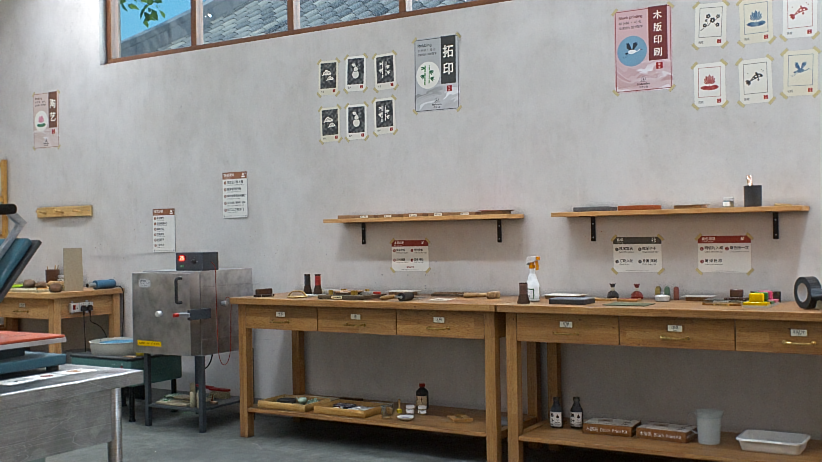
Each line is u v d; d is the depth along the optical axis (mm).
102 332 6945
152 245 6674
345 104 5809
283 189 6063
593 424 4612
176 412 6336
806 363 4451
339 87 5831
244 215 6228
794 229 4475
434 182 5487
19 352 2562
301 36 5981
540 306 4492
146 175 6701
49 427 2329
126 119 6802
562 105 5075
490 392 4682
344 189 5816
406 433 5535
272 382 6119
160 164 6629
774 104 4518
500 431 4704
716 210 4462
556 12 5090
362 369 5755
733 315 4033
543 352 5140
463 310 4706
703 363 4698
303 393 5937
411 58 5562
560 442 4492
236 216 6264
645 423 4607
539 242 5149
